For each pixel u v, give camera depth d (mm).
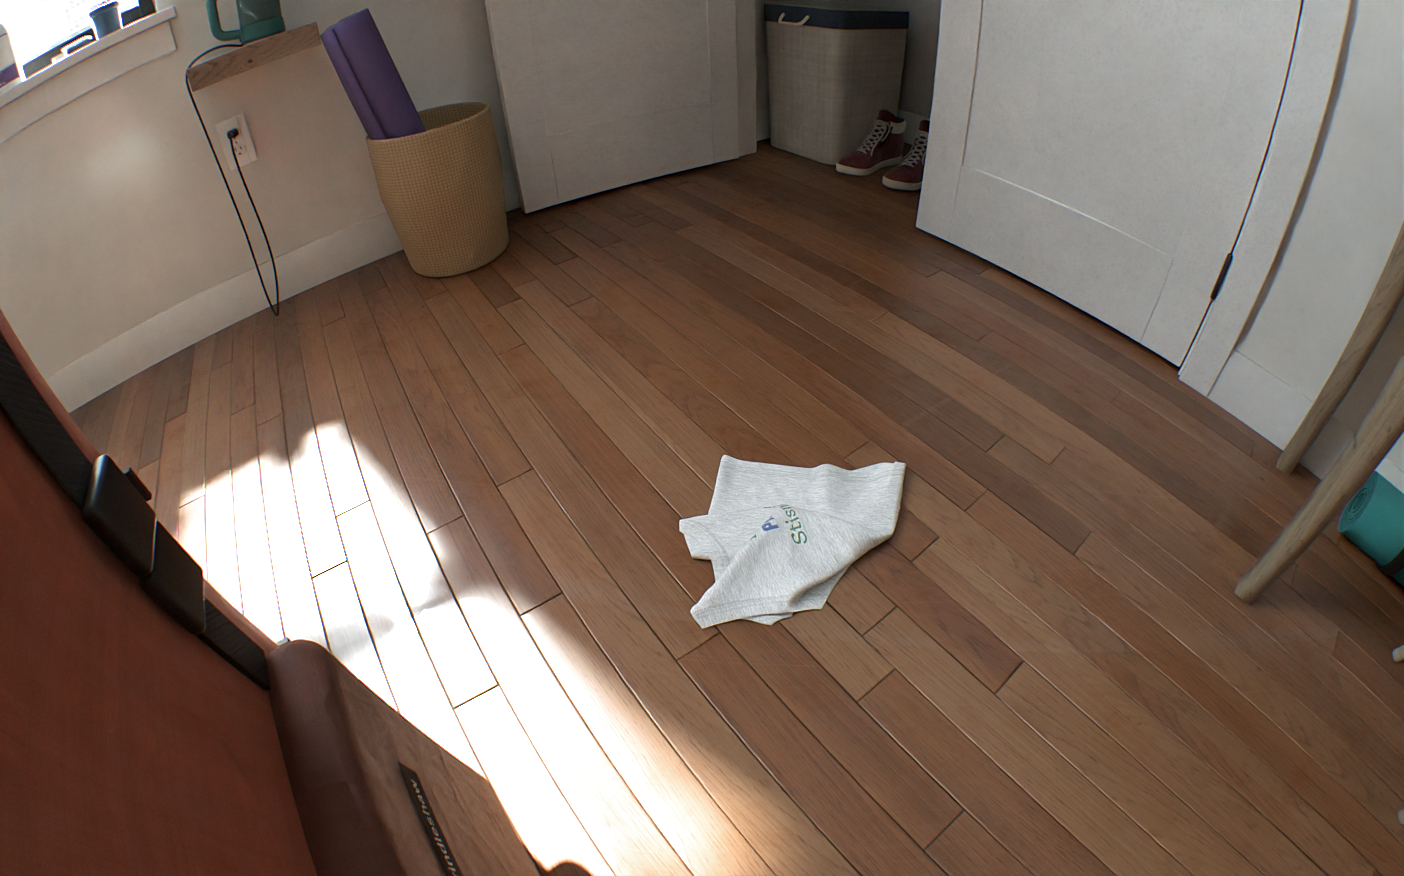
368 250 1351
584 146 1439
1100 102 796
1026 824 408
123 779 89
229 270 1157
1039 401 845
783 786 476
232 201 1082
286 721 194
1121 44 706
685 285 1154
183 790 110
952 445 790
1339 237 511
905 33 1505
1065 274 1016
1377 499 473
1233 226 676
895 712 520
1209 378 801
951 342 972
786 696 546
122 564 141
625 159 1521
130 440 903
